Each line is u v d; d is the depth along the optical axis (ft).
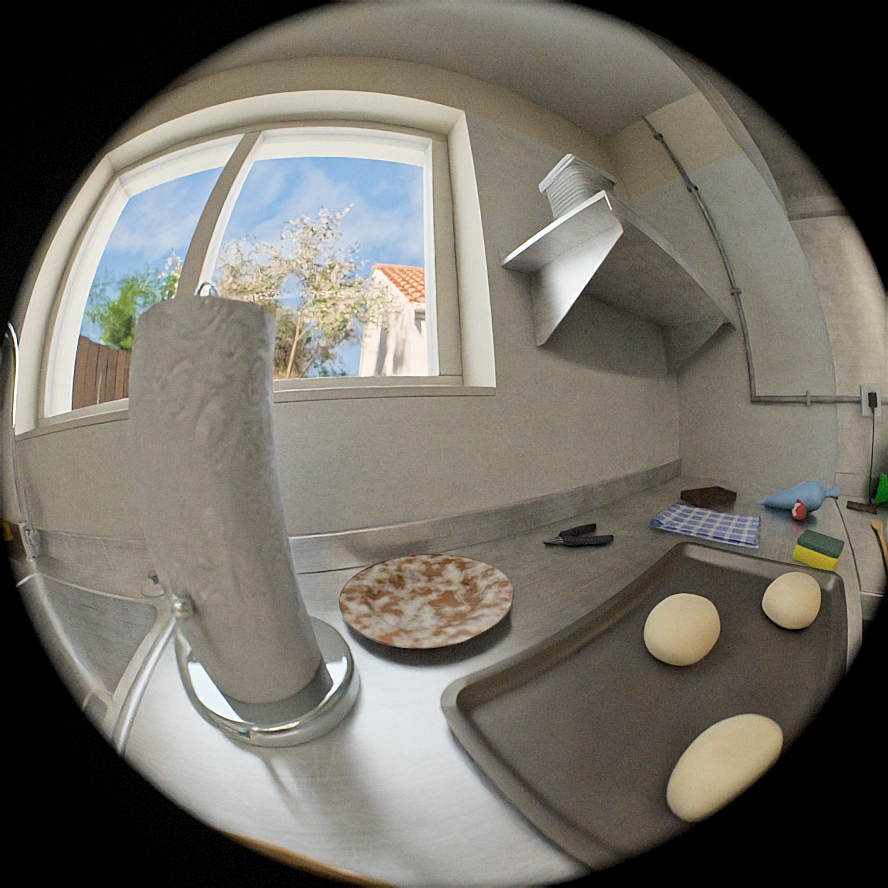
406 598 1.020
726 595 0.635
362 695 0.529
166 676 0.325
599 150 2.307
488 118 1.552
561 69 1.052
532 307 1.726
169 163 0.752
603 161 2.302
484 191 1.555
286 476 1.207
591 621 0.707
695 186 1.499
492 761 0.291
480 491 1.620
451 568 1.215
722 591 0.668
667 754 0.194
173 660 0.405
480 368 1.770
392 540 1.373
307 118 1.208
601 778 0.208
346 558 1.282
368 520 1.374
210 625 0.334
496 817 0.169
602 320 2.028
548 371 1.788
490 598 0.949
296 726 0.331
